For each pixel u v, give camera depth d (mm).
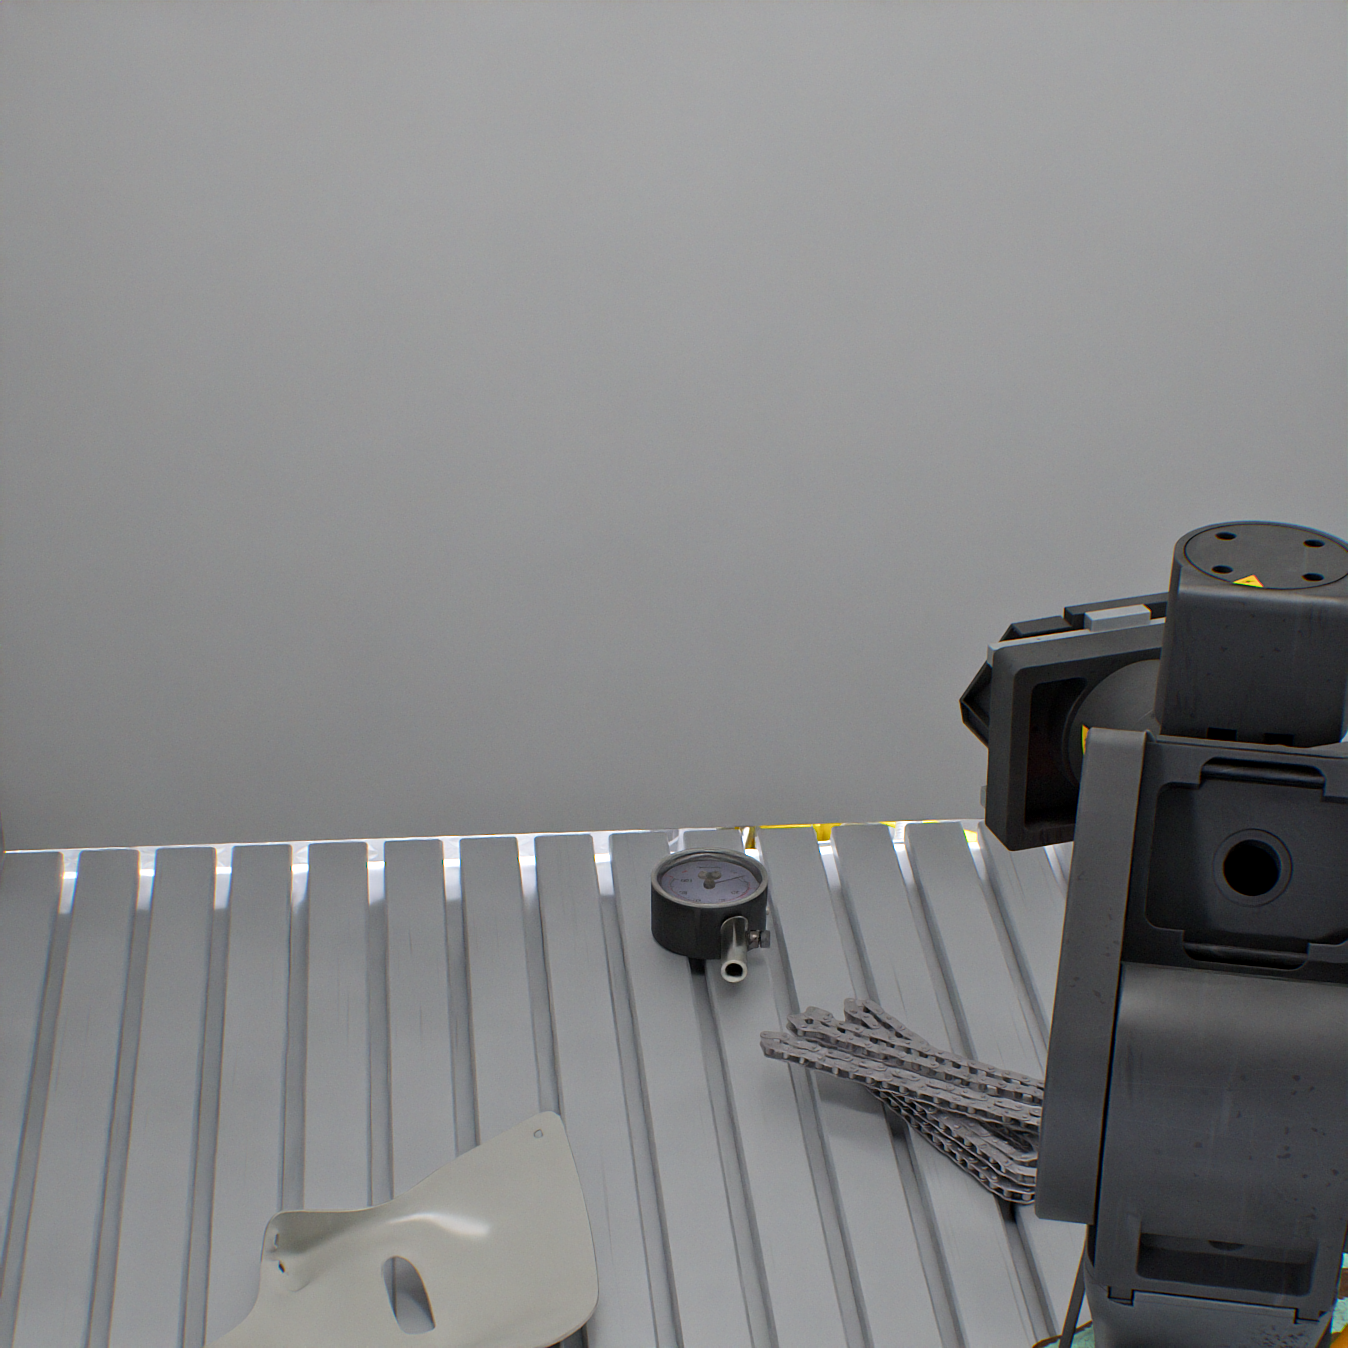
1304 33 1458
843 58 1445
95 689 1568
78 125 1428
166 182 1445
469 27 1422
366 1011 1489
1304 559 1044
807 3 1431
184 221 1455
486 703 1592
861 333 1512
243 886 1583
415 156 1449
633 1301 1306
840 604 1582
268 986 1505
